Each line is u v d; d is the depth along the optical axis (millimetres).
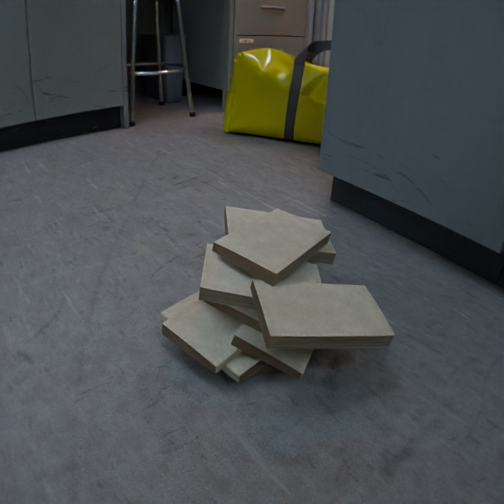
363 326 536
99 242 916
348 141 969
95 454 472
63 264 834
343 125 966
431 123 784
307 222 703
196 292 705
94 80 1547
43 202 1085
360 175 969
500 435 500
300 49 2111
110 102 1629
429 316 734
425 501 425
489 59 647
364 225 1038
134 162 1367
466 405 552
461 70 697
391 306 759
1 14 1220
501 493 425
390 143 877
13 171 1286
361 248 939
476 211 757
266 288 562
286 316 522
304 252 617
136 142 1560
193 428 520
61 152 1452
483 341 672
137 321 698
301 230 674
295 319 520
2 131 1436
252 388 585
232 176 1283
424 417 537
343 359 640
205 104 2174
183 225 1000
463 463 467
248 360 581
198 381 592
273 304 536
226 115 1648
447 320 724
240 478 459
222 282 577
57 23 1357
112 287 777
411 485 446
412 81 788
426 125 794
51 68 1420
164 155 1434
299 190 1211
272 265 573
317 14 3153
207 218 1035
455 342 672
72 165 1335
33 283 771
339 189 1124
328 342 515
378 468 470
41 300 728
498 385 582
